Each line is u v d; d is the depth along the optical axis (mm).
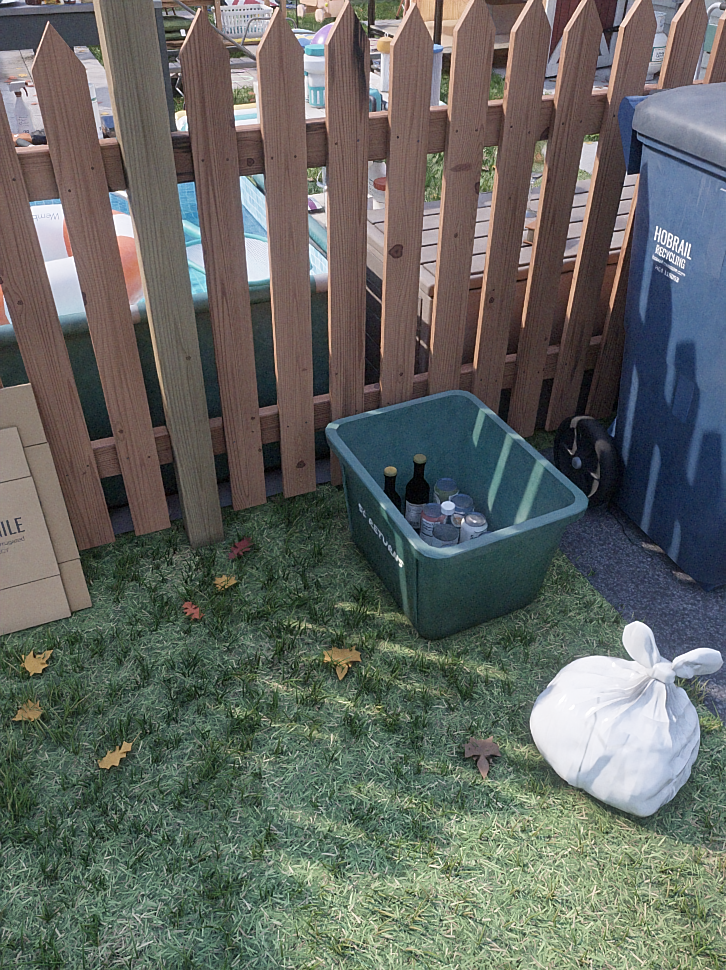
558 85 1741
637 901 1363
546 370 2248
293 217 1672
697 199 1540
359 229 1747
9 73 6586
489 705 1678
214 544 2045
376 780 1540
